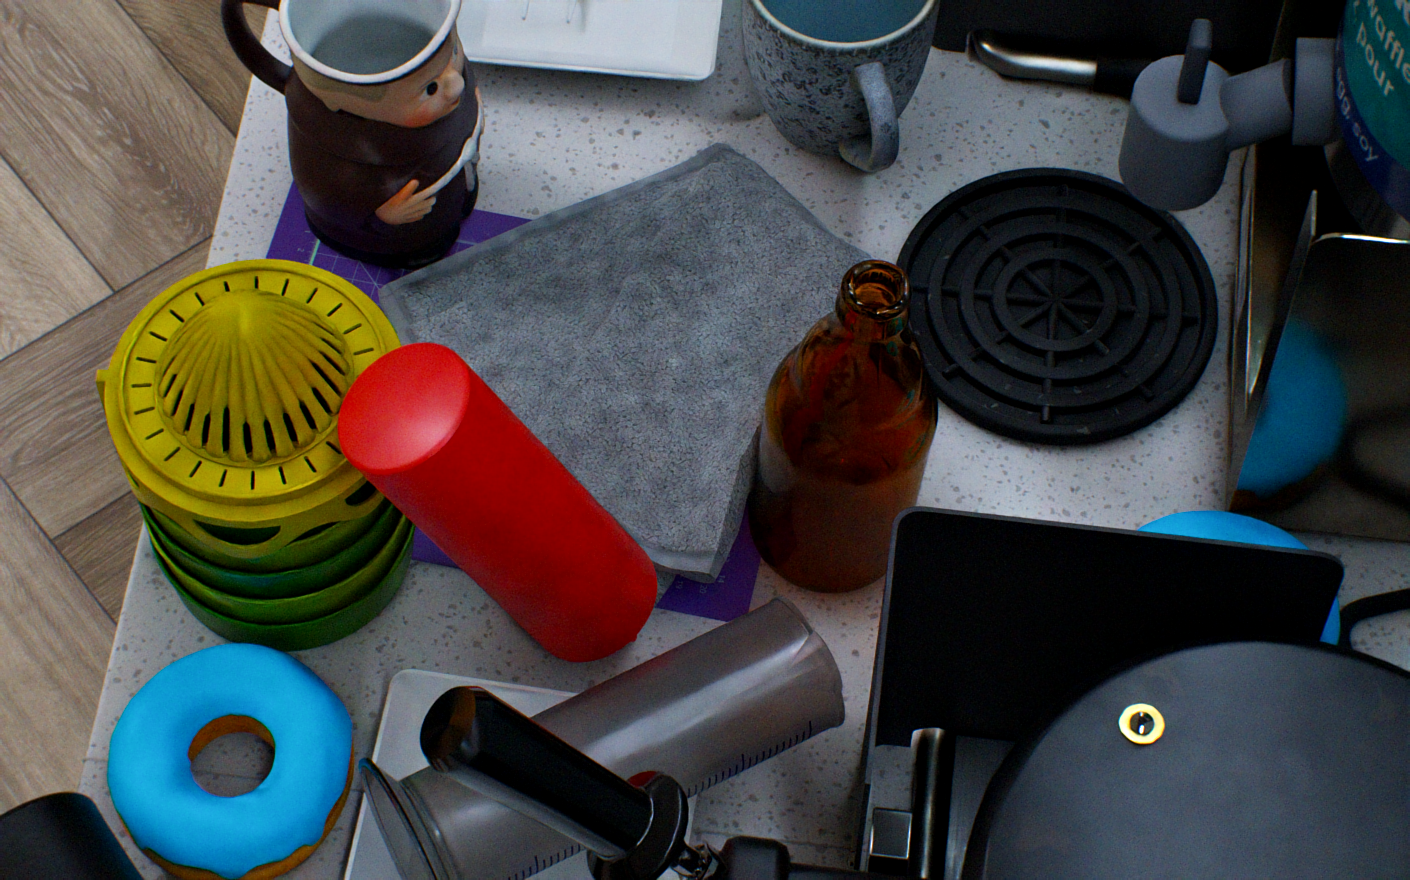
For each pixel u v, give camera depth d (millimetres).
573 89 1489
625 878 1074
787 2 1458
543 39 1496
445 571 1356
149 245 2492
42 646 2309
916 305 1425
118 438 1237
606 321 1375
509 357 1386
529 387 1373
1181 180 1306
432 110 1352
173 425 1233
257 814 1258
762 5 1386
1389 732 1108
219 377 1206
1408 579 1361
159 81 2574
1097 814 1090
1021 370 1403
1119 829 1087
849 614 1348
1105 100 1491
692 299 1386
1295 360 1259
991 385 1398
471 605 1348
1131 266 1432
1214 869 1080
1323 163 1463
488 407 1197
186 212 2508
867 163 1399
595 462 1351
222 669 1295
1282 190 1454
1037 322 1421
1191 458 1391
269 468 1227
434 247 1427
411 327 1402
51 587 2334
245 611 1301
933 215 1443
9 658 2304
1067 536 1163
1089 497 1380
